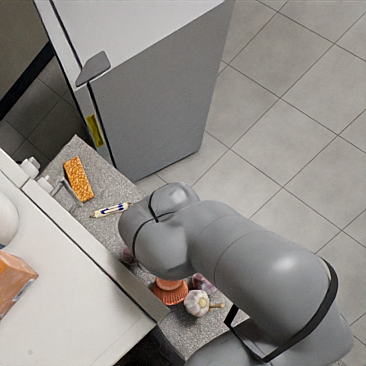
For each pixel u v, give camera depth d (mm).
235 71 1603
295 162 1497
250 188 1548
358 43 1451
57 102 1892
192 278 738
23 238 607
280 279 287
